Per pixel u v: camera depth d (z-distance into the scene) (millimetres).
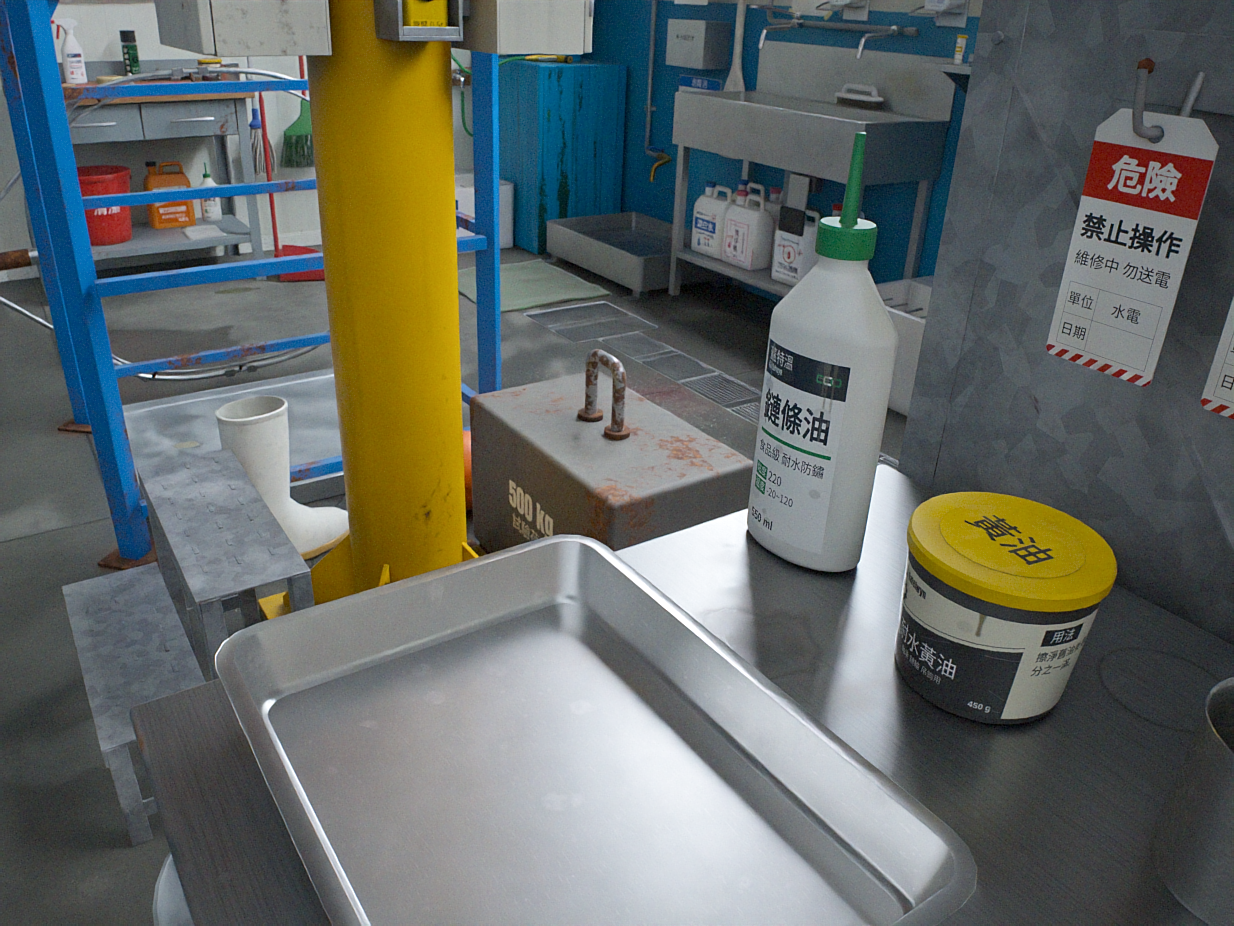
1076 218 549
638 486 1680
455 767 431
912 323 2907
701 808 415
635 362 3362
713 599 569
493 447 1972
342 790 415
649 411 1985
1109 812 424
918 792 433
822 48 3562
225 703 468
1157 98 525
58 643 1815
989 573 446
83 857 1366
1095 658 529
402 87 1347
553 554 547
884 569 607
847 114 3428
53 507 2286
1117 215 528
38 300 3772
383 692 476
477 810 409
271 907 364
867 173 3052
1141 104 476
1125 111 510
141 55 3976
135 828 1380
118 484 1989
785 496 590
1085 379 613
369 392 1549
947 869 351
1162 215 507
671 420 1948
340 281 1482
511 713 466
